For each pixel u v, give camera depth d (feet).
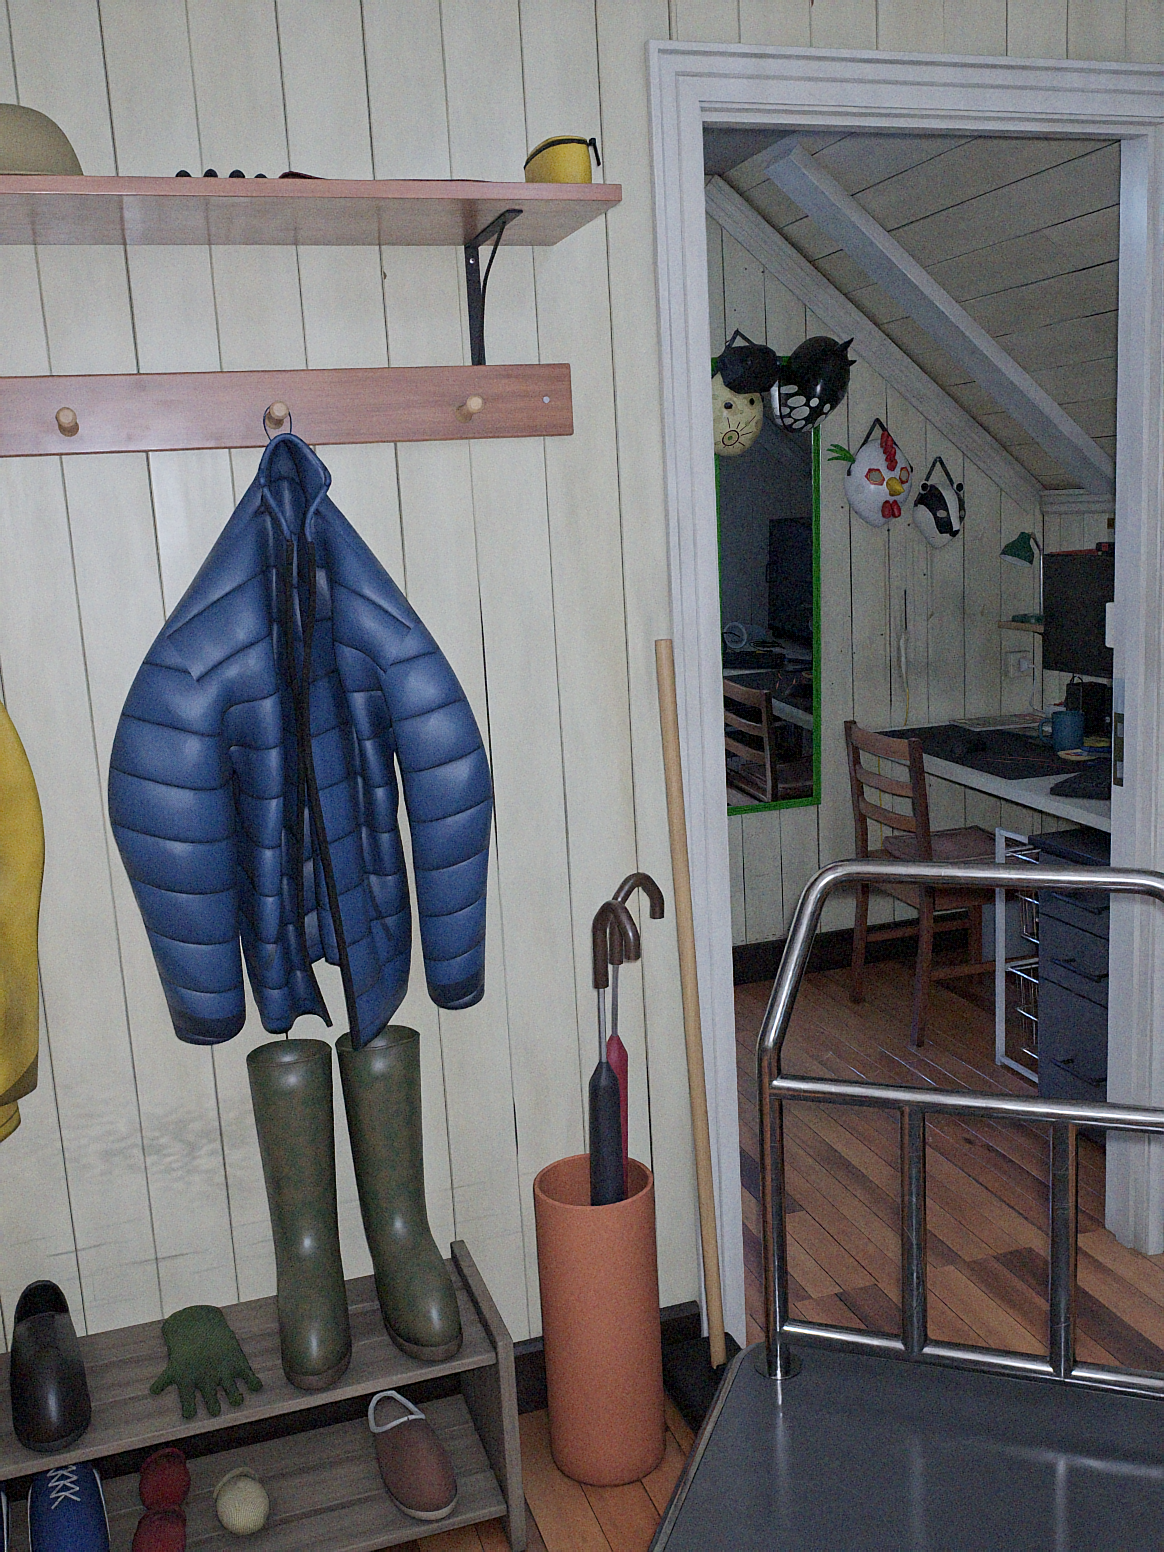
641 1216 6.640
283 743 6.048
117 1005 6.466
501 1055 7.091
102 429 5.999
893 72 6.845
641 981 7.265
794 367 12.496
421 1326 6.149
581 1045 7.218
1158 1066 8.340
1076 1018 9.851
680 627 6.946
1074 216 9.813
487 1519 6.360
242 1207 6.800
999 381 12.264
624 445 6.785
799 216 12.198
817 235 12.299
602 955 6.374
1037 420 12.457
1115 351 10.976
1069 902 9.549
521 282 6.513
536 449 6.658
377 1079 6.395
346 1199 6.958
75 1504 5.975
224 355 6.166
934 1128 10.416
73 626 6.150
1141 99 7.290
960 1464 5.403
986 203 10.321
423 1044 6.955
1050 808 10.238
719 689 7.099
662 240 6.612
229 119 6.023
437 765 6.073
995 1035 12.105
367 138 6.208
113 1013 6.466
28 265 5.874
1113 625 8.286
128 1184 6.612
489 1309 6.465
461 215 5.740
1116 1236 8.743
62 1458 5.711
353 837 6.274
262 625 5.881
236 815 6.368
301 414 6.240
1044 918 10.081
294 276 6.204
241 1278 6.855
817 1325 5.967
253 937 6.383
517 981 7.055
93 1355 6.390
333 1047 6.814
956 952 14.321
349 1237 6.994
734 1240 7.627
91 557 6.129
